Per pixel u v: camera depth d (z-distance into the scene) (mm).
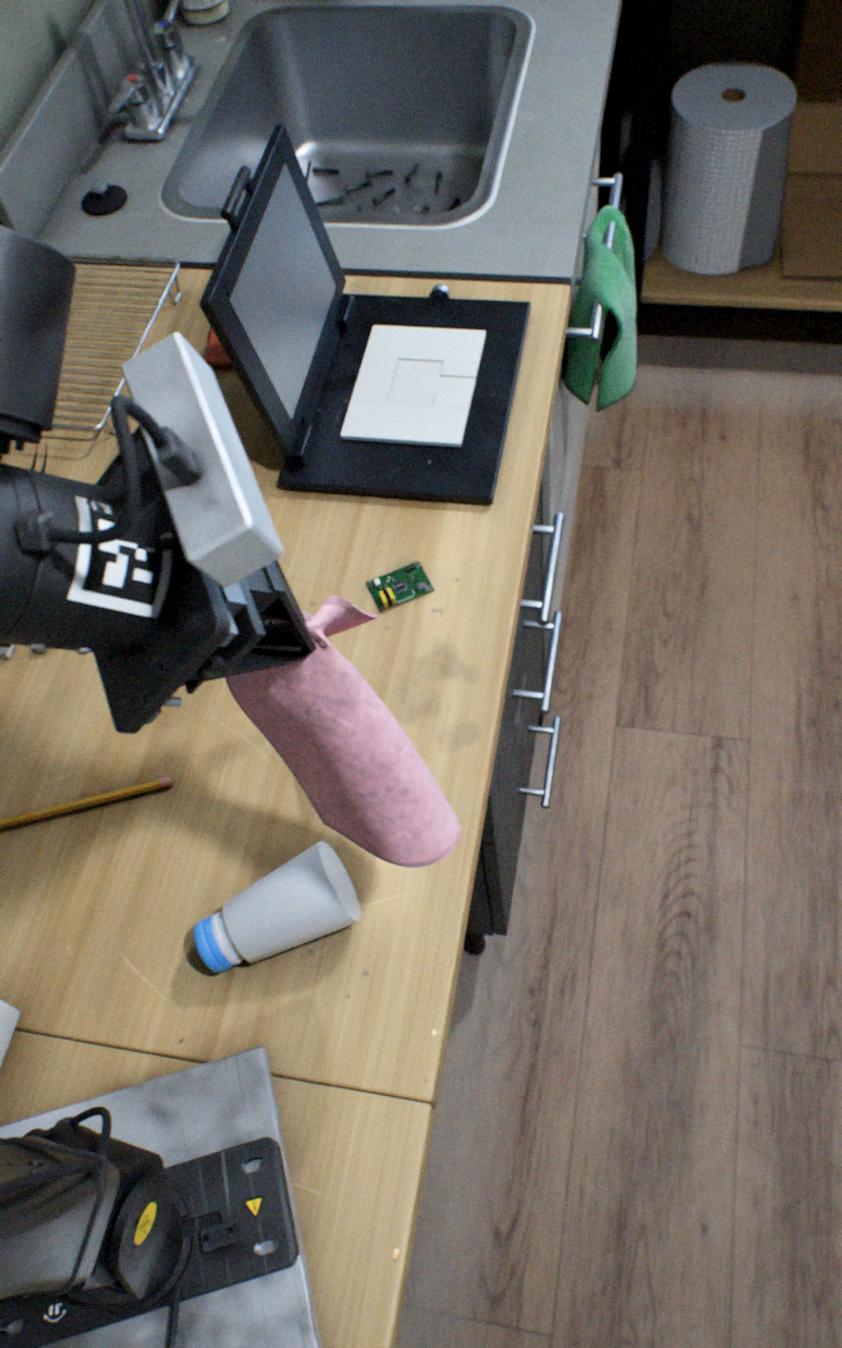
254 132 1440
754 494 2072
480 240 1148
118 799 834
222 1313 632
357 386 1021
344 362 1048
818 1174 1451
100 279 1173
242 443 1023
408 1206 665
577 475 1935
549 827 1750
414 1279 1430
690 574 1987
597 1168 1480
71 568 357
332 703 526
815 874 1668
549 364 1041
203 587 377
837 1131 1477
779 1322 1367
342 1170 680
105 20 1316
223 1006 741
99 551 364
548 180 1192
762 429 2156
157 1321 633
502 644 876
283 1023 732
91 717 876
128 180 1265
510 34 1382
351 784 572
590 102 1262
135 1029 739
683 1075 1533
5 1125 700
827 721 1804
